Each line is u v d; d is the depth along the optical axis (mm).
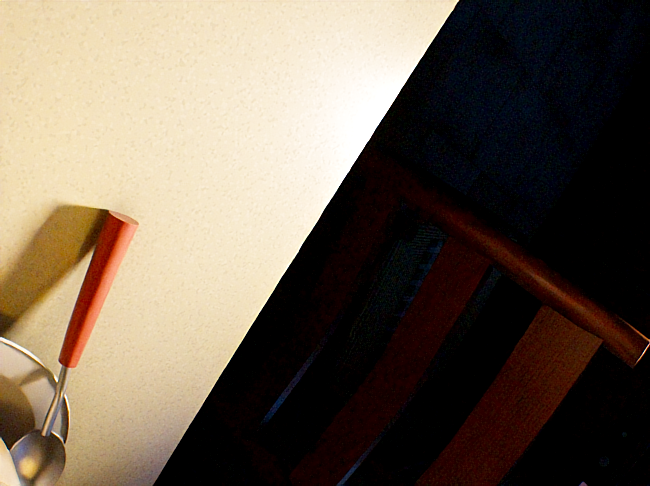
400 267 884
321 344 569
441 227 484
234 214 234
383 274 872
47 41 151
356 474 1121
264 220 246
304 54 211
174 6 170
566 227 2020
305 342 576
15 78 151
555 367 414
